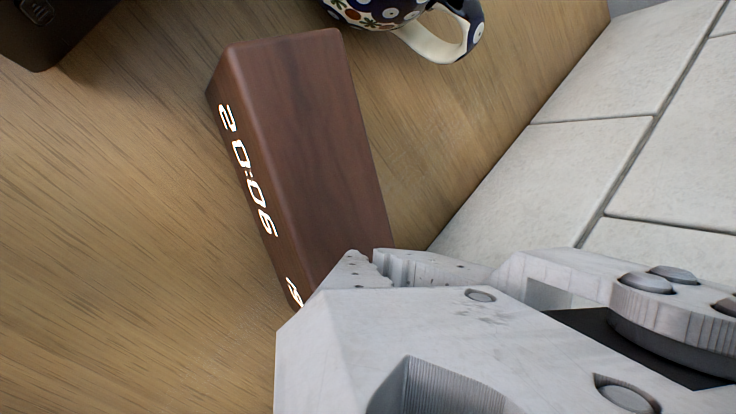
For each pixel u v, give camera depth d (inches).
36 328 5.55
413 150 9.34
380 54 8.30
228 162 6.80
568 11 12.29
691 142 7.34
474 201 10.35
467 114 10.26
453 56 6.86
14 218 5.20
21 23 3.76
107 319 6.09
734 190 6.05
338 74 4.42
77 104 5.40
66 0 4.18
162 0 5.79
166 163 6.22
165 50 5.93
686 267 5.62
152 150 6.07
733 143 6.72
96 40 5.40
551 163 9.55
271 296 7.75
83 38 5.31
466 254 8.90
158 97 5.99
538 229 8.09
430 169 9.79
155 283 6.43
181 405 7.03
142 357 6.50
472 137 10.54
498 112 11.02
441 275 3.14
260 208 5.83
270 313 7.80
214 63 6.39
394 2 5.70
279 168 4.19
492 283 2.53
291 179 4.29
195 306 6.89
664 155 7.52
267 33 6.81
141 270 6.27
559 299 2.50
